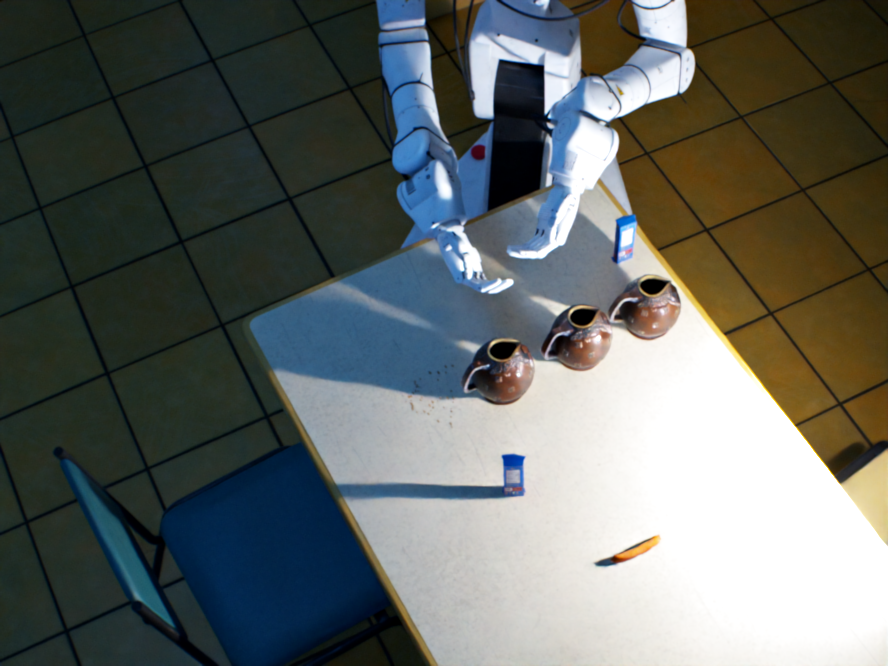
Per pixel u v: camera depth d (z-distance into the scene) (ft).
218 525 8.487
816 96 12.646
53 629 9.646
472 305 8.195
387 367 7.946
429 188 7.744
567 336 7.724
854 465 8.953
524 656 7.015
